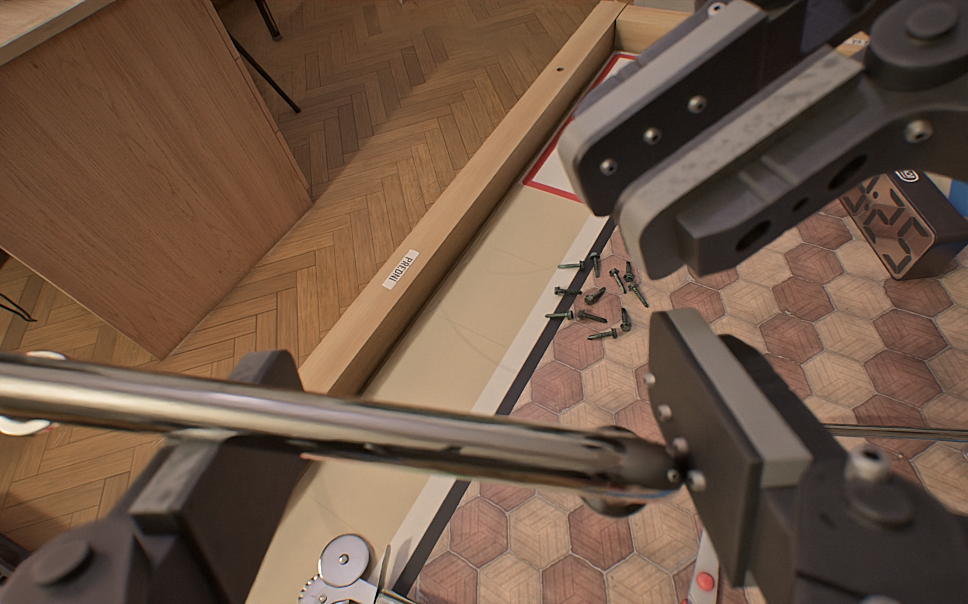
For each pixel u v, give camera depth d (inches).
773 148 2.95
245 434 2.68
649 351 3.66
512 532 15.25
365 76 81.79
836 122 2.86
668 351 3.21
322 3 99.94
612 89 3.61
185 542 2.49
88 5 38.11
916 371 16.30
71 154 40.77
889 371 16.42
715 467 2.61
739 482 2.33
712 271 3.31
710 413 2.60
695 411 2.82
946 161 2.94
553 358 18.42
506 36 82.60
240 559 2.83
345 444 2.65
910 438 13.71
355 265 58.24
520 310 19.87
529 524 15.31
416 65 81.46
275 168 58.19
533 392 17.77
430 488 16.39
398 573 15.08
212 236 54.23
